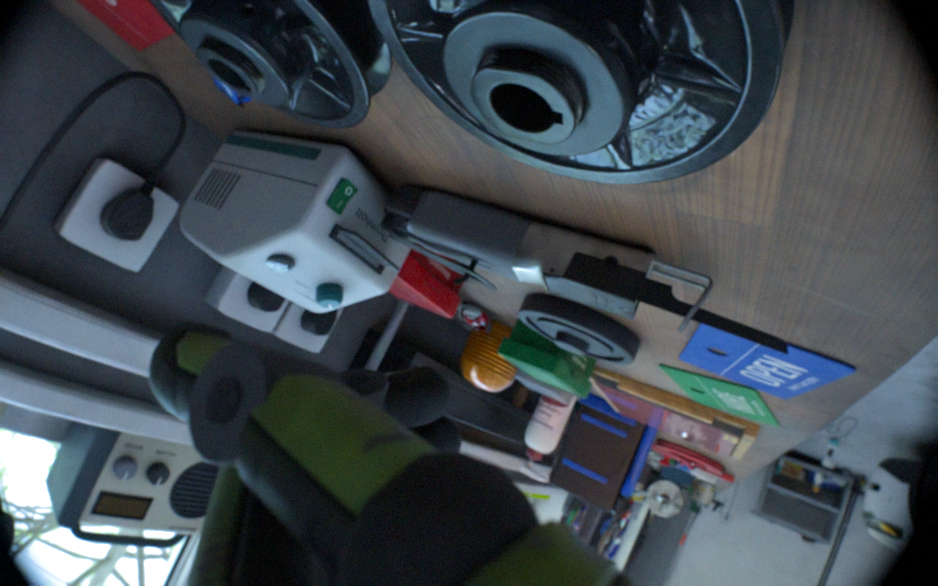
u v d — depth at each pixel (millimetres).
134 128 430
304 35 171
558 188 263
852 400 339
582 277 281
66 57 363
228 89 277
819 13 106
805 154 153
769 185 177
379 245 390
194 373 66
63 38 356
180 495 579
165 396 69
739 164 176
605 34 99
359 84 186
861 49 107
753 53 93
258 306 526
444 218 329
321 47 185
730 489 5688
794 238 199
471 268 328
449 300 511
